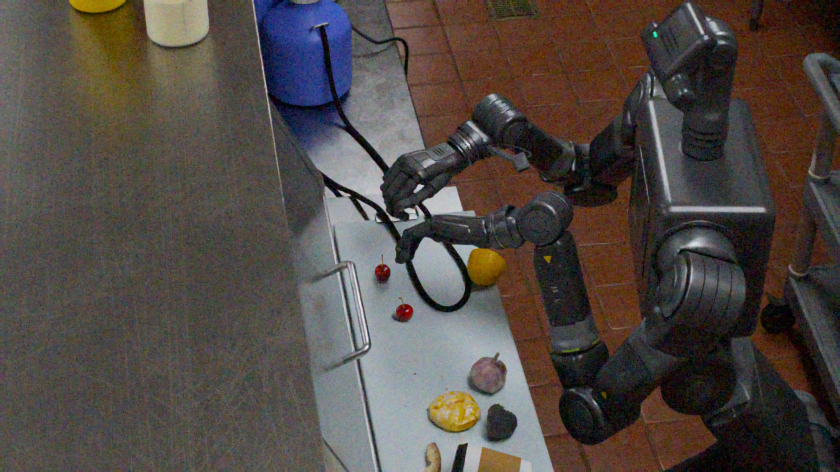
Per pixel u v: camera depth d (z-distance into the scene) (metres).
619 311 3.886
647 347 2.159
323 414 2.056
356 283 2.391
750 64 4.762
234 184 1.451
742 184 2.159
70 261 1.364
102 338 1.288
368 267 2.544
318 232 2.506
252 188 1.447
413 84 4.651
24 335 1.290
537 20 4.939
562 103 4.584
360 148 2.863
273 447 1.197
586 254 4.053
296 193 2.479
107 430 1.208
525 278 3.980
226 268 1.359
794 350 3.782
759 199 2.133
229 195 1.439
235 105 1.551
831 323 3.593
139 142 1.501
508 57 4.770
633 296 3.930
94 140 1.503
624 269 4.008
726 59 2.083
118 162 1.476
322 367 2.158
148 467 1.179
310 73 2.898
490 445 2.244
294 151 2.602
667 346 2.123
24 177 1.457
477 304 2.478
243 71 1.598
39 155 1.484
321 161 2.831
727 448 2.477
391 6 4.994
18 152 1.488
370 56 3.102
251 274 1.353
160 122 1.527
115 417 1.219
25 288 1.335
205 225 1.404
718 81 2.124
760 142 4.446
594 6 5.012
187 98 1.560
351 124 2.904
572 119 4.522
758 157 2.211
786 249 4.079
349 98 2.987
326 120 2.930
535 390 3.669
